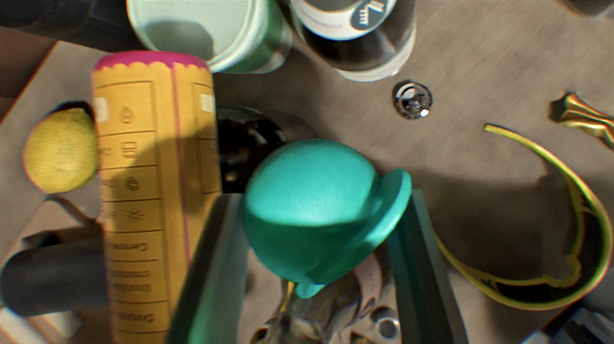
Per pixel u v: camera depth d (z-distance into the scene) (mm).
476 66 426
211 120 210
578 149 413
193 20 322
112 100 190
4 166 557
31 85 538
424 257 108
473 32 424
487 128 420
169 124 191
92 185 531
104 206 199
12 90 533
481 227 438
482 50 424
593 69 405
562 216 421
